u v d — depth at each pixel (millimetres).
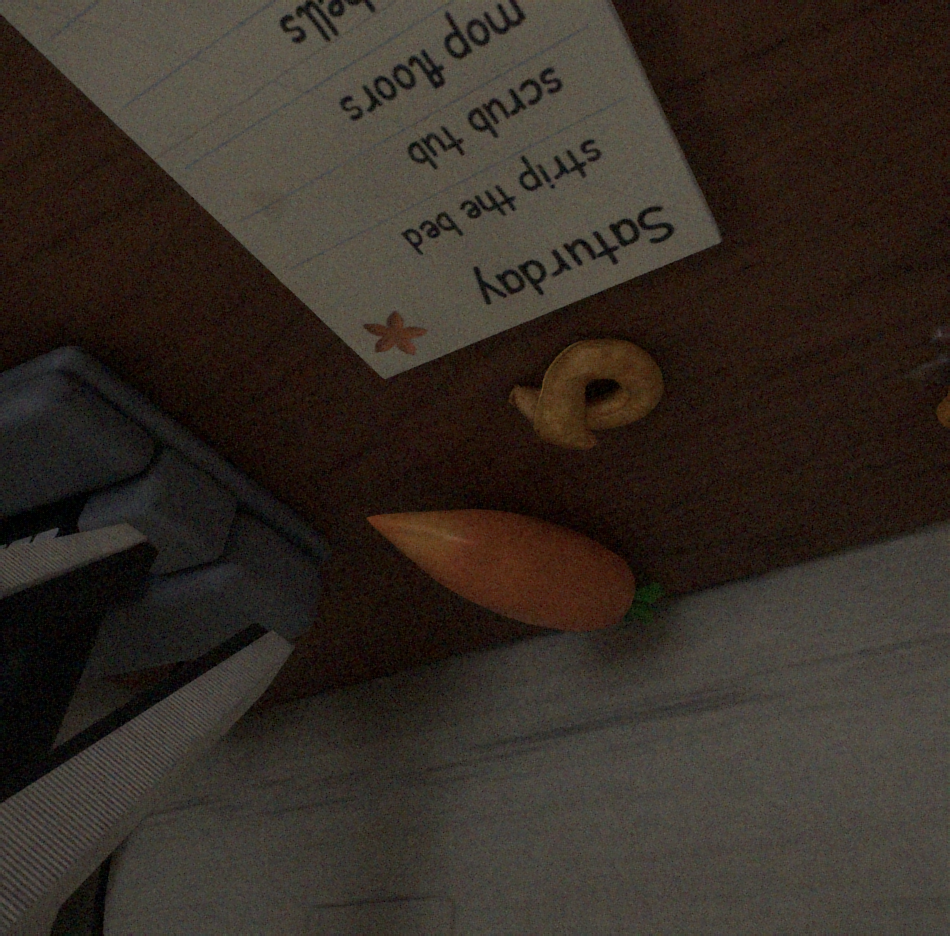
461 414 253
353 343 219
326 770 424
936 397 241
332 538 316
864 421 251
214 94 163
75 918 480
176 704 65
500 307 207
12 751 209
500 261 195
